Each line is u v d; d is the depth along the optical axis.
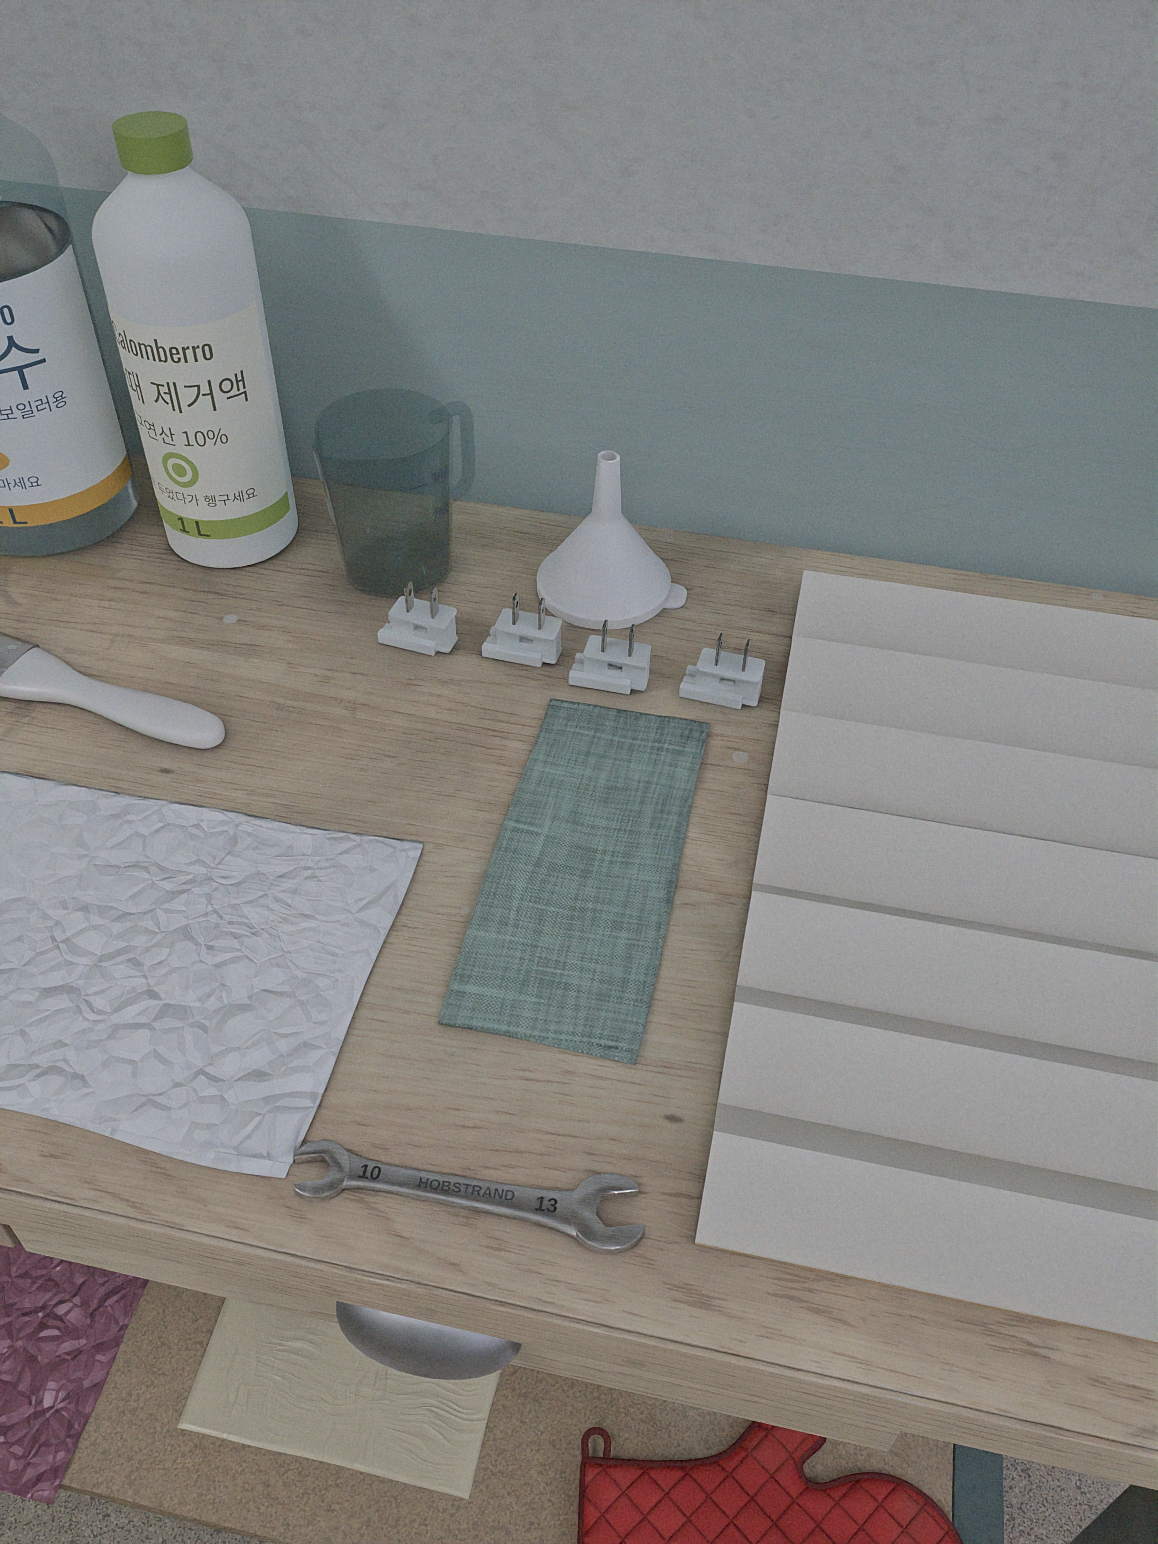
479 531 0.817
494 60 0.659
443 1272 0.487
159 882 0.613
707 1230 0.494
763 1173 0.491
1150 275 0.664
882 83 0.629
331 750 0.679
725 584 0.783
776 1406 0.604
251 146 0.718
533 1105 0.537
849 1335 0.474
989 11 0.598
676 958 0.590
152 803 0.649
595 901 0.608
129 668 0.721
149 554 0.794
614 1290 0.484
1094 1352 0.471
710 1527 0.995
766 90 0.642
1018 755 0.641
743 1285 0.486
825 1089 0.529
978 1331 0.476
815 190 0.670
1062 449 0.740
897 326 0.711
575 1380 1.095
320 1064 0.546
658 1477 1.020
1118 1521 0.674
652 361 0.757
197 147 0.725
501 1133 0.528
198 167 0.733
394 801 0.654
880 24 0.611
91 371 0.741
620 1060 0.551
